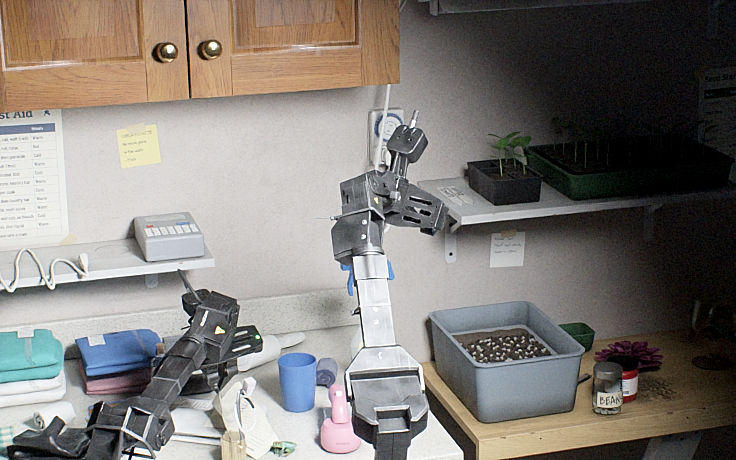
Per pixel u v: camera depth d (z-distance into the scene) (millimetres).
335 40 2509
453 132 2961
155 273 2859
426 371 3036
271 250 2919
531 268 3103
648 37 3029
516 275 3098
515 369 2755
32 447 2375
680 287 3226
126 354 2684
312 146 2882
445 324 3015
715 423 2867
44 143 2725
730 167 2883
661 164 2850
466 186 2921
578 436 2782
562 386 2801
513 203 2793
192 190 2836
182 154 2809
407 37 2875
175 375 2177
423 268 3029
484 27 2916
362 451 2432
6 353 2610
